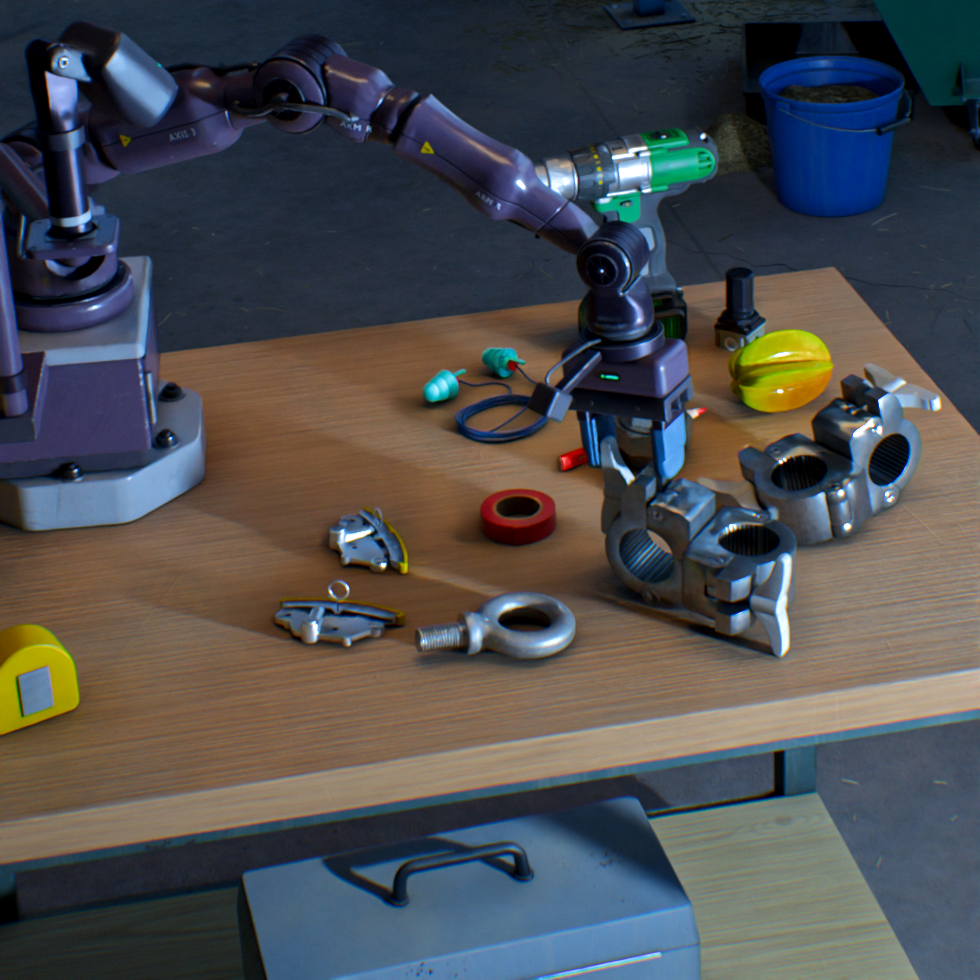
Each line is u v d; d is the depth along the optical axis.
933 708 1.857
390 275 4.711
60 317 2.112
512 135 5.413
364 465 2.219
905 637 1.899
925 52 5.169
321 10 6.393
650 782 3.118
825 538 2.034
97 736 1.833
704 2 6.252
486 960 2.265
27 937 2.569
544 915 2.300
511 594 1.949
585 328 1.936
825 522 2.027
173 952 2.533
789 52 5.828
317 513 2.140
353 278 4.708
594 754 1.813
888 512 2.085
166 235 4.971
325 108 1.915
